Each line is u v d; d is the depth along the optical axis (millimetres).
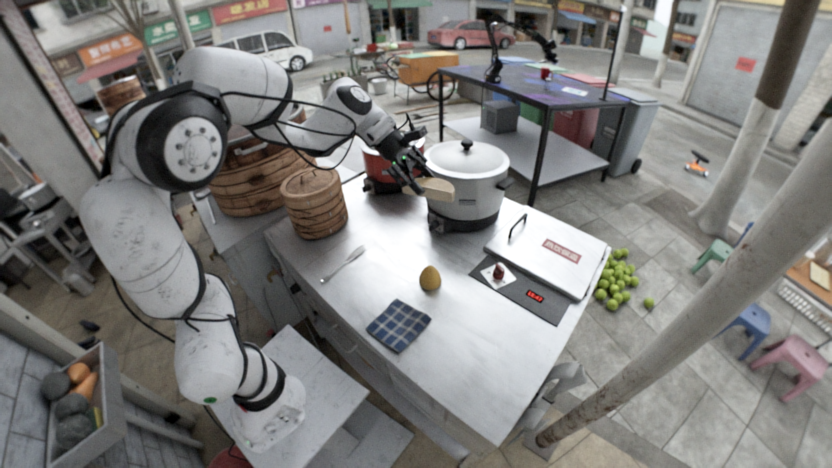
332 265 863
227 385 348
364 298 768
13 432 326
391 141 671
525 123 3225
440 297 762
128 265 242
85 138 1649
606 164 2464
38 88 1112
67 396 452
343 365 1391
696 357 1213
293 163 1068
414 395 670
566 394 1203
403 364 624
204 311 394
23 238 1316
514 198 2437
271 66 349
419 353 643
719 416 955
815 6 828
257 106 348
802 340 924
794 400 898
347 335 823
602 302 1585
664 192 2505
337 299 767
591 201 2384
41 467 338
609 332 1427
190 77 258
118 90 2162
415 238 939
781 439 792
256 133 441
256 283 1107
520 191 2516
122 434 479
